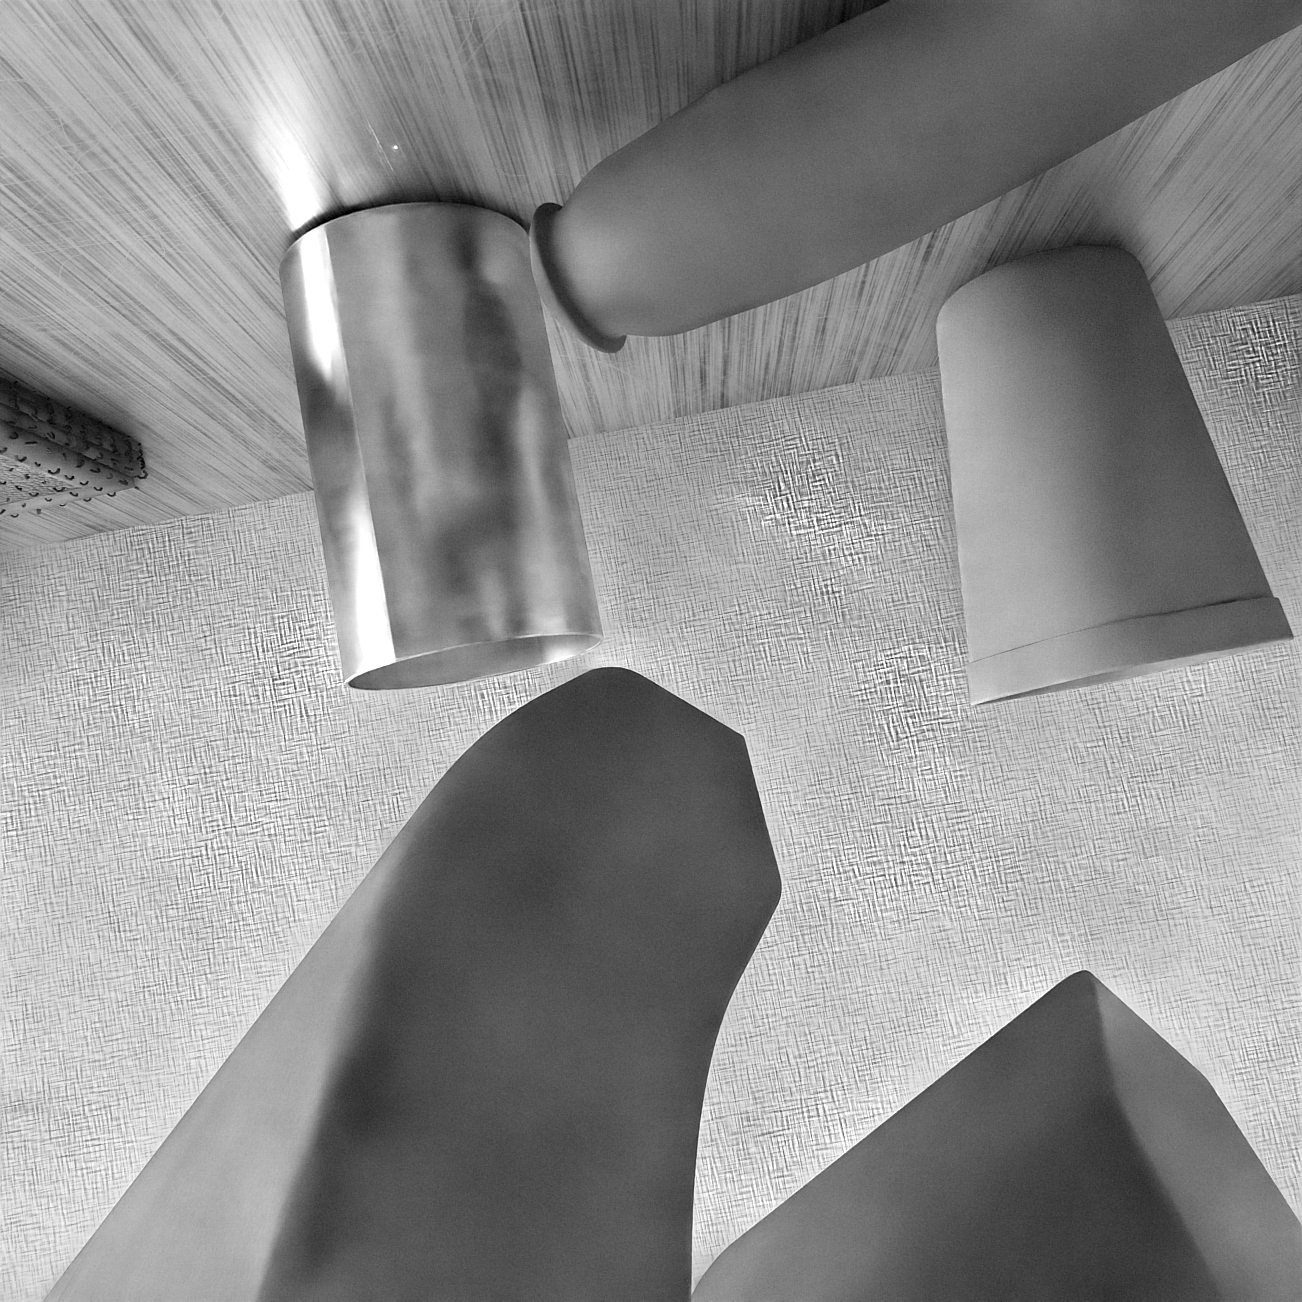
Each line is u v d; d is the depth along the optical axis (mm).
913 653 386
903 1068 371
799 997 375
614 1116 60
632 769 91
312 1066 57
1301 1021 369
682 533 393
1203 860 375
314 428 230
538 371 235
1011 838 378
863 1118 370
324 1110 53
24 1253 375
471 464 220
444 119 204
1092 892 375
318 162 209
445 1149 53
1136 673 345
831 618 388
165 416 305
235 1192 57
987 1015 372
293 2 170
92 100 182
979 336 308
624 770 90
